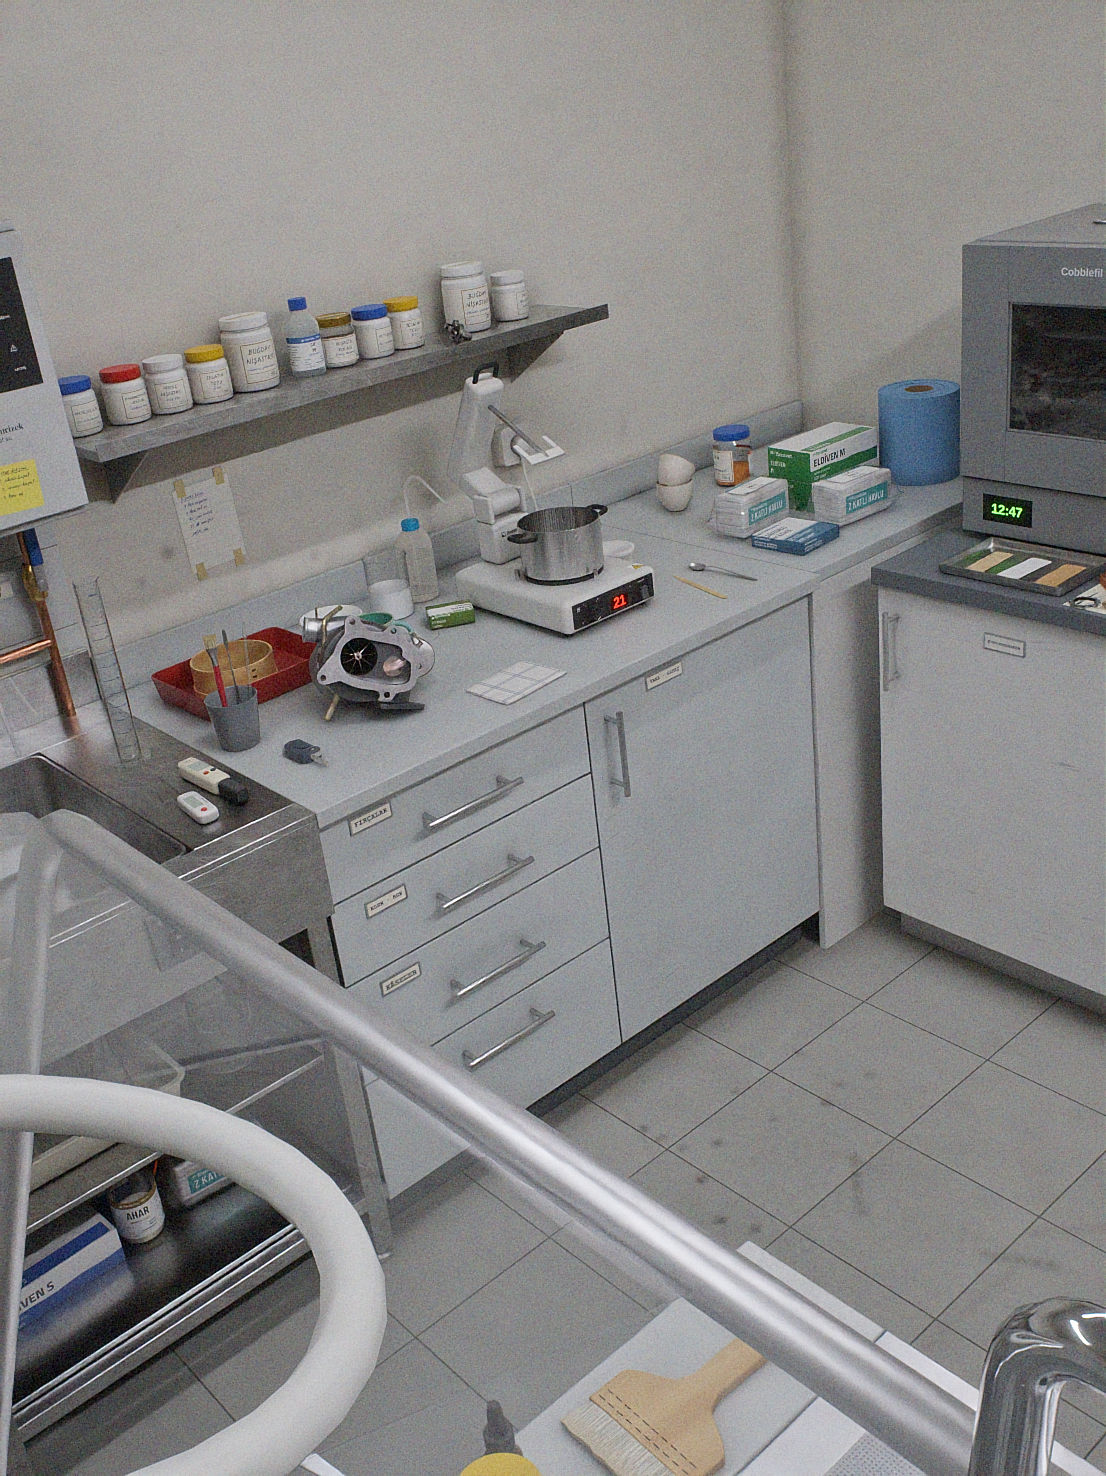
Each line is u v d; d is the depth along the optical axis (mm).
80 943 2029
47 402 2316
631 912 2843
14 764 2535
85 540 2667
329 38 2732
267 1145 357
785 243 3689
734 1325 331
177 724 2603
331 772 2359
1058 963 2954
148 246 2605
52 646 2632
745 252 3603
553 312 3100
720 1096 2911
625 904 2825
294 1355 2450
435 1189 2764
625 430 3488
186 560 2812
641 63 3237
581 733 2624
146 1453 2309
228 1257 2431
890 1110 2820
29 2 2372
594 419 3414
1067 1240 2484
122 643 2768
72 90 2451
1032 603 2666
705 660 2798
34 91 2412
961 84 3209
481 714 2495
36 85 2411
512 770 2534
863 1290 2438
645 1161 2770
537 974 2710
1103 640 2607
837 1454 1180
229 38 2606
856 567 3026
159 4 2510
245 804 2291
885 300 3557
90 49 2453
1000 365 2792
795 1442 1194
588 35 3123
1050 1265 2441
